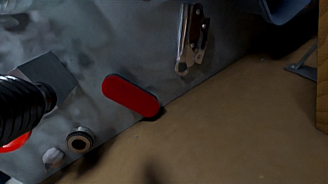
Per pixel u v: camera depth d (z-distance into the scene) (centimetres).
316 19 42.0
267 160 23.6
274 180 21.4
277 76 34.5
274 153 23.8
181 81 46.5
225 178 24.7
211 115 36.1
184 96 47.4
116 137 50.1
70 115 45.0
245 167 24.4
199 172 27.6
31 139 46.2
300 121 25.2
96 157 47.6
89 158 49.2
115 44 38.8
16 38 34.6
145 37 39.3
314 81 29.1
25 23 33.7
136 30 38.2
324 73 17.9
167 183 29.2
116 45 38.9
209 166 27.5
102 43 38.1
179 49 38.8
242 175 23.8
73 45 37.2
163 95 47.5
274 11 31.2
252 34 43.9
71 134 45.1
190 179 27.5
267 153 24.3
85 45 37.7
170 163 32.2
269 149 24.6
